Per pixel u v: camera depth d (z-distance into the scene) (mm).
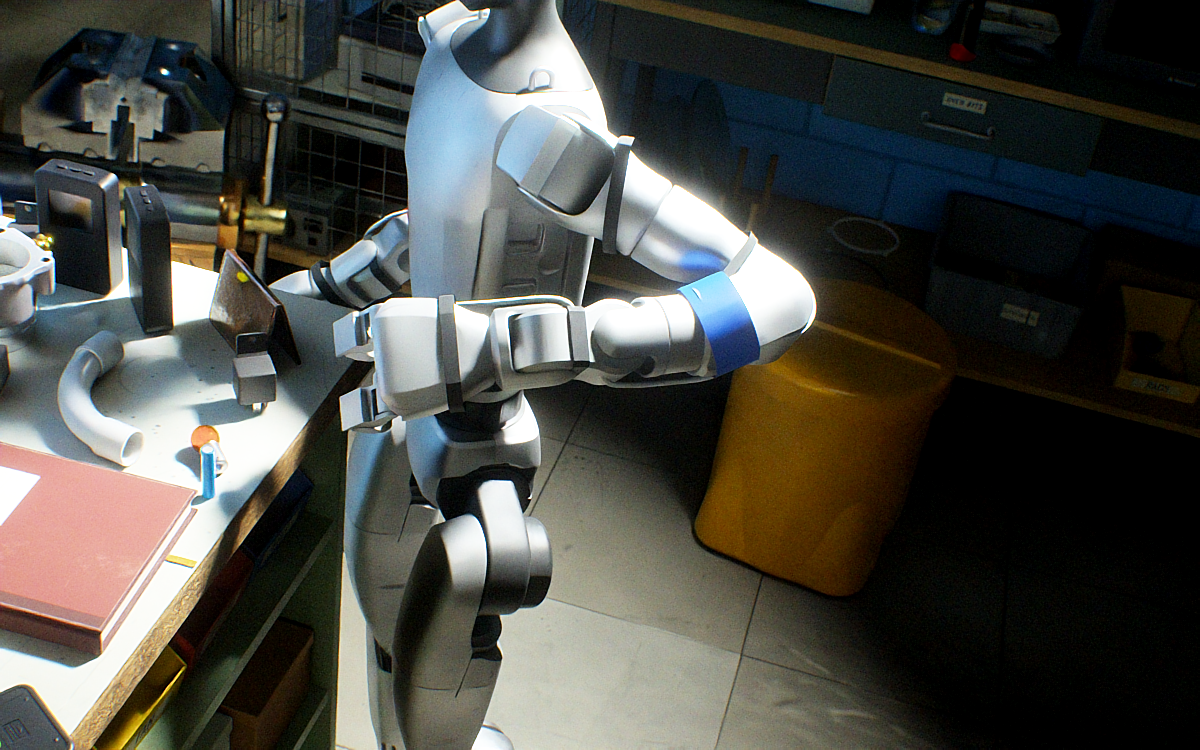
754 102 3087
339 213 2909
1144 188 2948
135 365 1245
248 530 1137
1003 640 2403
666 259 1144
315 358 1286
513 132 1172
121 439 1120
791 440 2305
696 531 2506
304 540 1434
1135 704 2314
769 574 2468
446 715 1469
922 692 2283
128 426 1131
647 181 1140
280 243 2915
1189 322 2790
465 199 1216
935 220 3110
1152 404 2650
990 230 2967
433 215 1260
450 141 1218
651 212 1135
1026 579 2536
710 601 2396
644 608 2364
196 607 1339
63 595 989
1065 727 2256
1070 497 2745
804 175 3141
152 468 1139
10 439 1146
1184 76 2368
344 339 1108
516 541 1389
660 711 2188
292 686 1530
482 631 1433
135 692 1248
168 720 1231
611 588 2393
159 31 3972
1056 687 2326
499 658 1455
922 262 2979
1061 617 2465
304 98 2713
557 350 1063
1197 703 2331
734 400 2399
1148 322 2824
